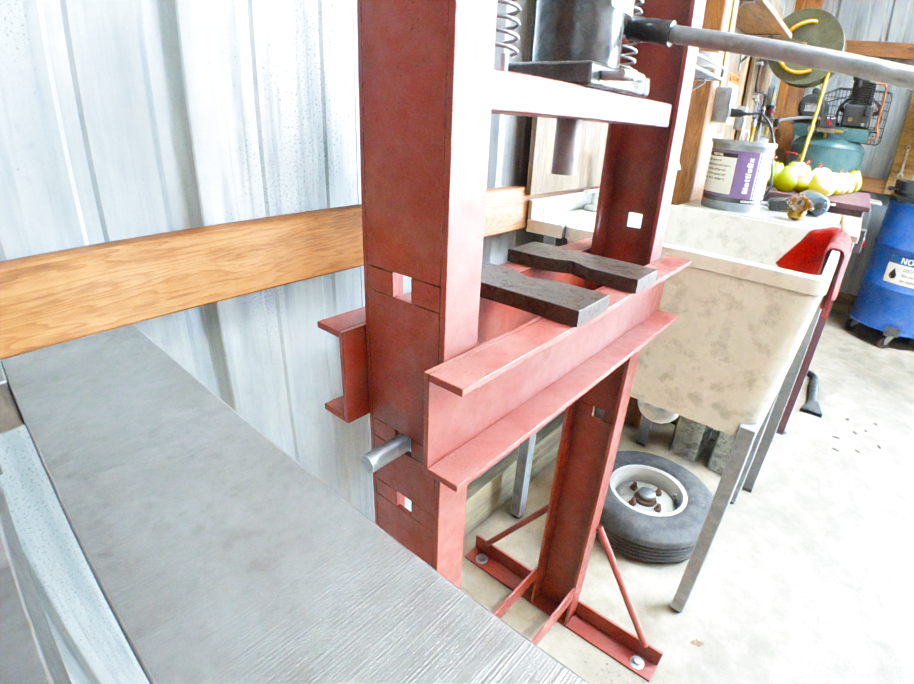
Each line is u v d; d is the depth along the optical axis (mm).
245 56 562
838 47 1930
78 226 487
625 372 803
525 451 1300
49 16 408
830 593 1163
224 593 101
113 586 100
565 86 425
